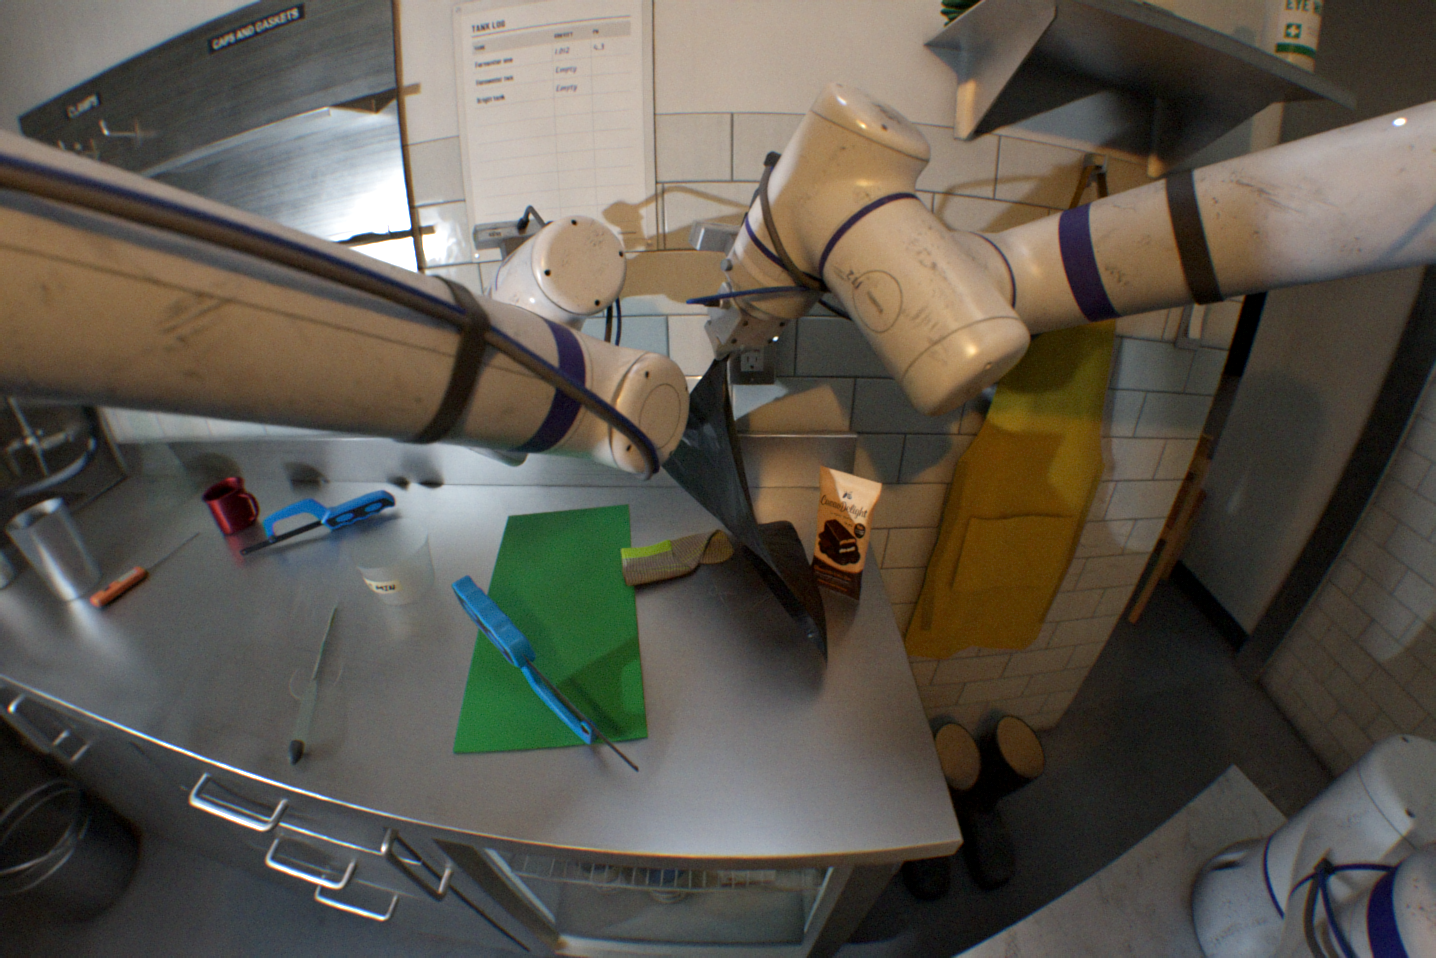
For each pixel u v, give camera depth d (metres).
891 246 0.331
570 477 0.904
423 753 0.441
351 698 0.485
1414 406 0.838
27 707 0.480
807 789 0.435
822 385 0.846
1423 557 0.820
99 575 0.577
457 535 0.773
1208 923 0.335
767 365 0.779
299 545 0.723
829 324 0.798
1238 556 1.551
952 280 0.317
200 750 0.382
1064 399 0.816
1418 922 0.125
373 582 0.597
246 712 0.439
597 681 0.540
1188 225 0.266
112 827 0.739
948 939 0.879
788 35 0.596
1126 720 1.345
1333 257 0.204
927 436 0.890
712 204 0.712
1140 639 1.639
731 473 0.605
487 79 0.608
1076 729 1.348
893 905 0.967
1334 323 1.114
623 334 0.805
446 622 0.608
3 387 0.094
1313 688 1.126
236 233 0.135
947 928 0.902
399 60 0.584
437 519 0.810
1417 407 0.837
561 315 0.479
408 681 0.519
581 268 0.463
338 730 0.446
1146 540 1.015
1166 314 0.770
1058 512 0.913
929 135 0.659
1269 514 1.413
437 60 0.590
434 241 0.722
